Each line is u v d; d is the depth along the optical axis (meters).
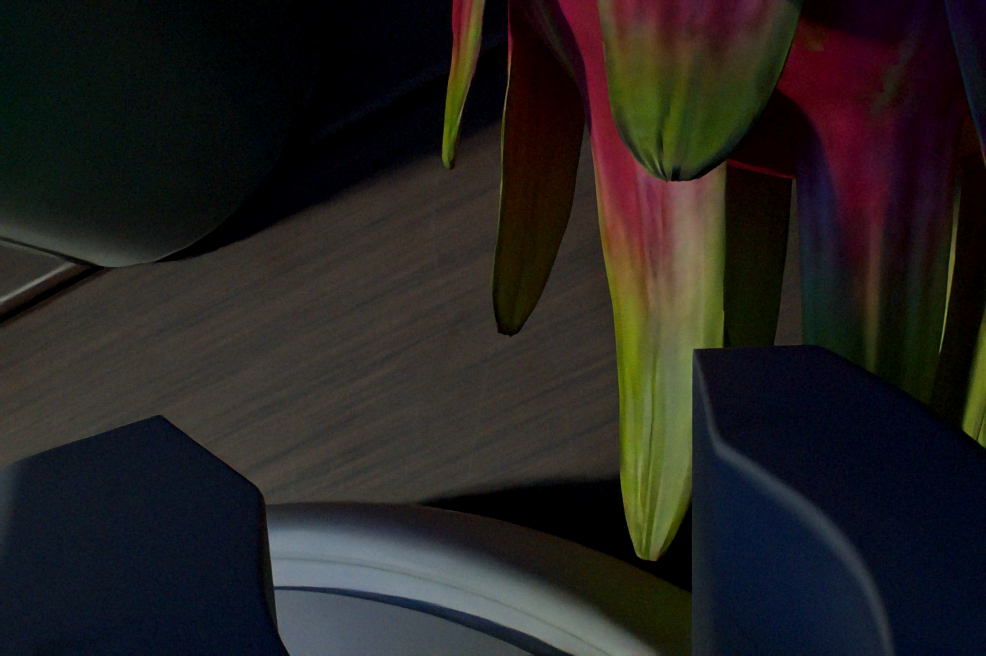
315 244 0.403
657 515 0.298
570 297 0.375
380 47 0.402
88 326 0.426
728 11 0.270
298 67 0.397
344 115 0.404
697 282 0.292
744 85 0.269
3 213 0.381
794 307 0.355
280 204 0.408
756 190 0.343
